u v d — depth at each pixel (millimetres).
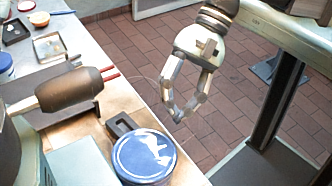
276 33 798
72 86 276
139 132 574
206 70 540
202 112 2009
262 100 2105
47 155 491
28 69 924
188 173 625
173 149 548
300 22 760
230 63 2369
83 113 725
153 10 2752
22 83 733
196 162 1742
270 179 1380
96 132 688
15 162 255
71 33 1062
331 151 1812
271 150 1496
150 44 2496
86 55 980
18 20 1098
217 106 2050
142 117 725
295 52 781
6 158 237
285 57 1132
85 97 286
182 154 657
